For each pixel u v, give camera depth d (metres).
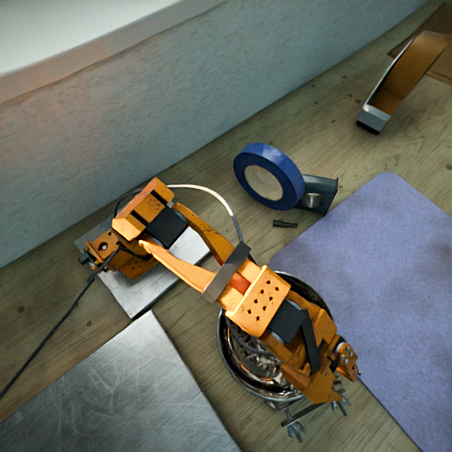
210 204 0.525
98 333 0.434
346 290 0.449
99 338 0.431
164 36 0.364
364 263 0.467
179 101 0.460
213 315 0.441
